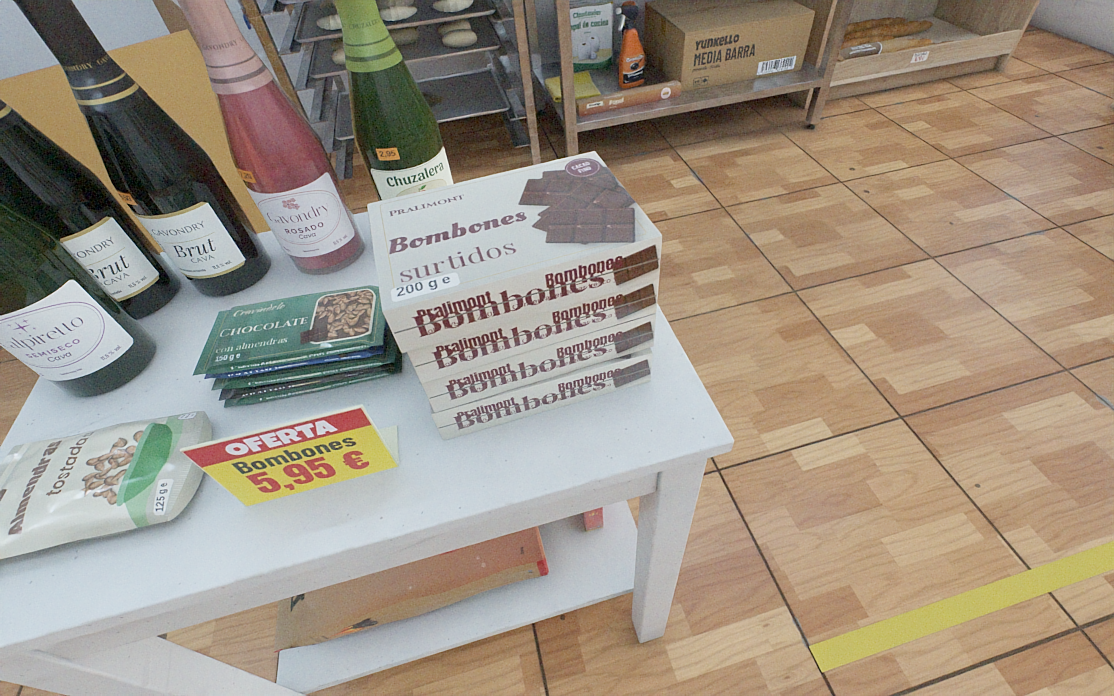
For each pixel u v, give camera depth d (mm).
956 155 1917
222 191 541
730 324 1416
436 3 1641
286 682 767
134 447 419
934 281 1480
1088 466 1084
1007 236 1593
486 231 371
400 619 781
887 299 1443
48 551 398
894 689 849
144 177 483
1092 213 1643
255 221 1334
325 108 1708
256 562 383
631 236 357
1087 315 1361
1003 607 918
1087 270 1473
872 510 1049
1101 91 2182
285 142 503
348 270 608
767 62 1962
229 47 451
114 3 1795
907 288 1468
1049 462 1095
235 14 1902
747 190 1845
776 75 2005
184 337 549
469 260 350
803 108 2235
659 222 1749
